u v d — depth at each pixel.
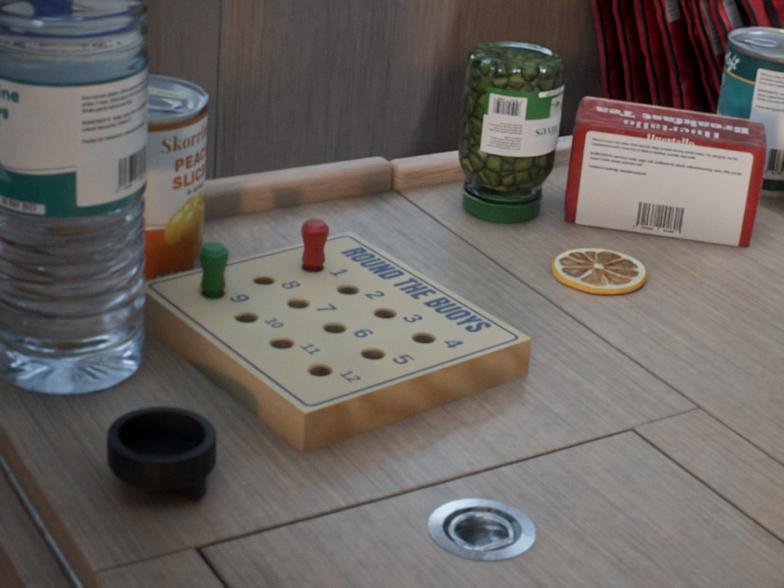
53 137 0.734
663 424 0.845
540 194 1.111
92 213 0.757
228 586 0.661
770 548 0.741
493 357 0.853
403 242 1.034
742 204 1.086
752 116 1.184
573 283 0.998
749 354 0.939
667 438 0.831
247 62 1.767
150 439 0.734
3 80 0.726
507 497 0.757
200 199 0.925
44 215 0.748
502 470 0.780
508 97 1.046
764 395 0.891
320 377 0.799
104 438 0.757
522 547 0.716
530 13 1.998
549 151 1.078
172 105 0.904
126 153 0.763
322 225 0.911
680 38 1.742
